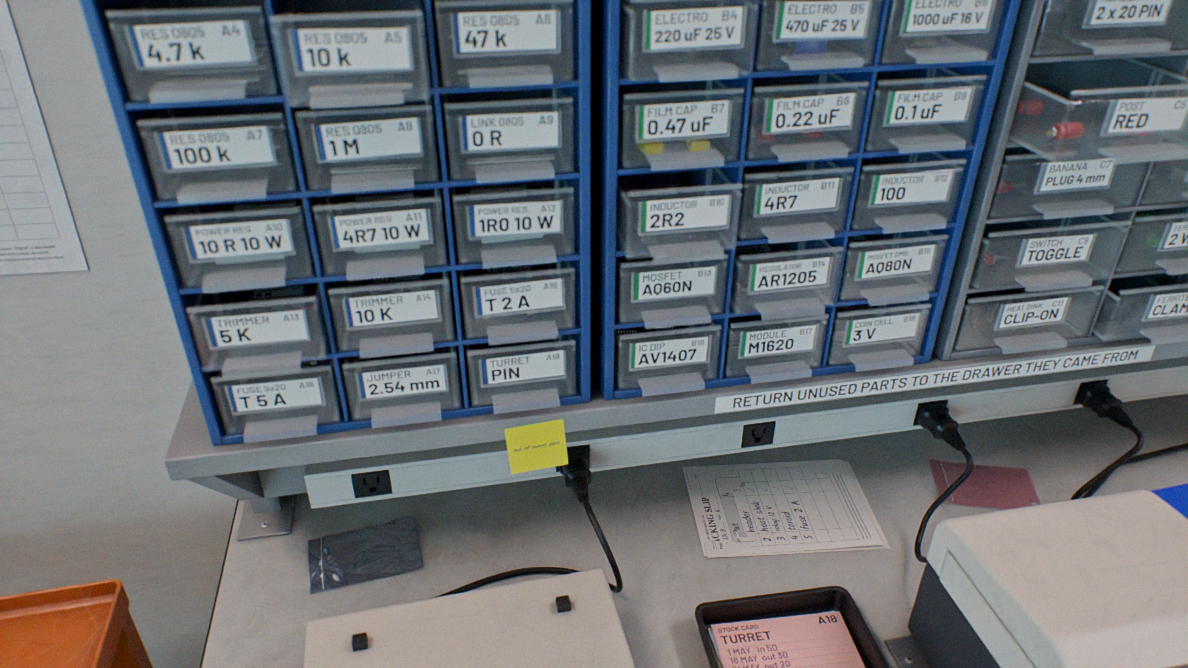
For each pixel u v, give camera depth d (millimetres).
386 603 830
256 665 769
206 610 1051
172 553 995
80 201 769
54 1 685
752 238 683
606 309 686
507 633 713
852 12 599
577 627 719
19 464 895
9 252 778
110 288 816
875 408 913
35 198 758
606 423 734
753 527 918
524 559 879
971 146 676
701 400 742
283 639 793
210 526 986
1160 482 984
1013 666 645
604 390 729
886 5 603
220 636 796
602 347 717
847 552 890
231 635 797
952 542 710
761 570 868
